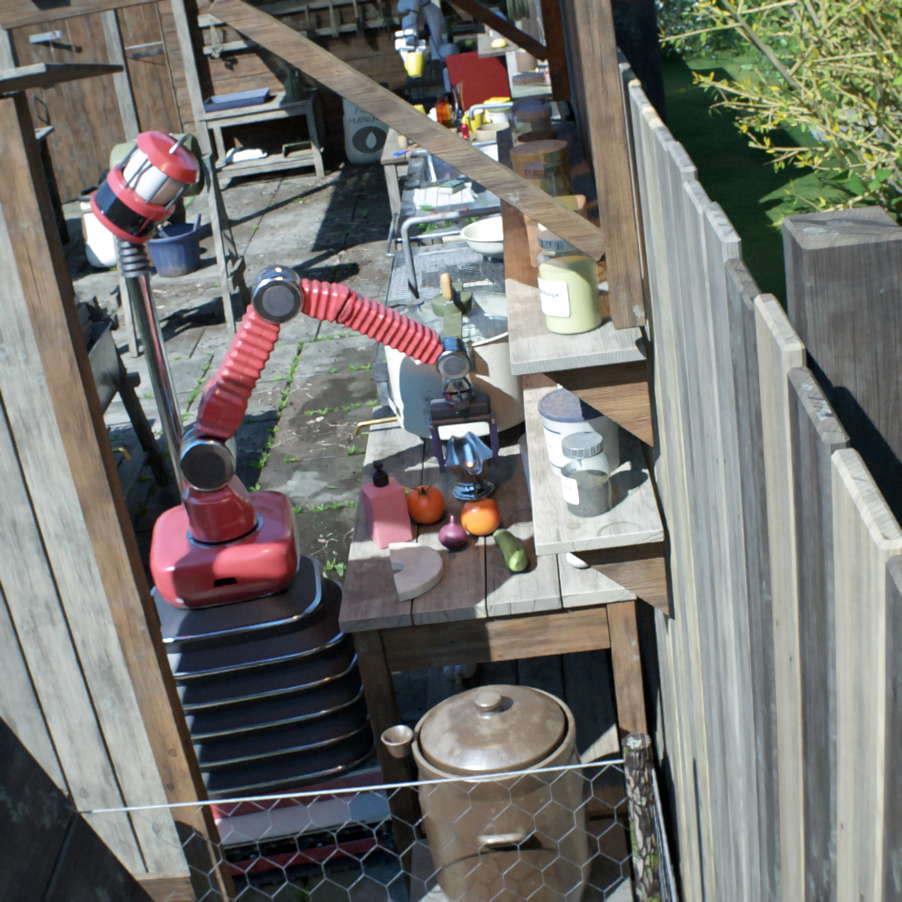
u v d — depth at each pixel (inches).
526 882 103.66
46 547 85.99
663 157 61.16
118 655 89.03
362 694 130.32
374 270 307.07
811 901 42.62
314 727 129.56
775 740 47.99
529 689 107.28
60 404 80.83
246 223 360.98
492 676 142.88
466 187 220.42
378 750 119.06
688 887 110.43
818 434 33.32
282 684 126.66
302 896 130.35
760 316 40.14
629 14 108.38
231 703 126.80
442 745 102.56
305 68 73.35
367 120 396.07
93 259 339.04
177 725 90.17
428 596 114.92
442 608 112.90
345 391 245.18
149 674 88.41
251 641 125.56
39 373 81.11
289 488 212.79
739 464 48.67
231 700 126.15
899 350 45.37
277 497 132.08
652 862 84.90
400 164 262.16
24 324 79.86
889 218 45.38
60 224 368.84
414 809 121.73
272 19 72.94
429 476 135.22
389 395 158.58
